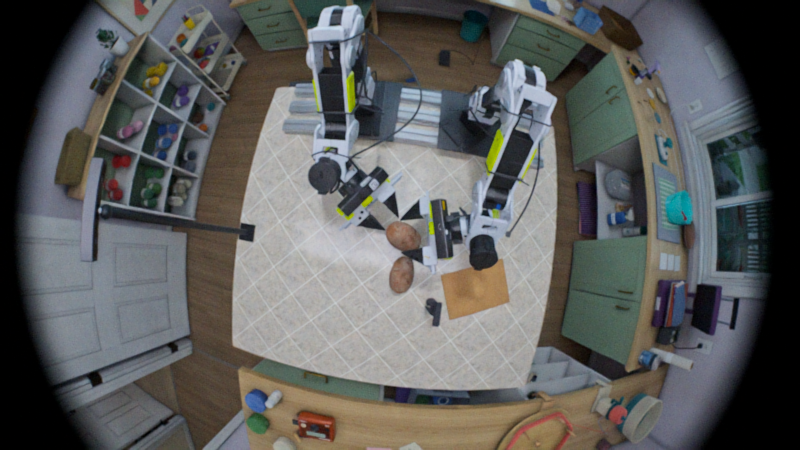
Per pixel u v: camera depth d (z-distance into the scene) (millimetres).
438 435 751
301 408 762
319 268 756
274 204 773
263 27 1418
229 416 1533
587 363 1579
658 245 812
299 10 1142
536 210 771
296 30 1510
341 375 725
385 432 754
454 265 756
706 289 517
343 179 530
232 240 1676
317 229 766
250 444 734
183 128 1339
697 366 533
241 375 771
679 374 639
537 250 759
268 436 743
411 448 745
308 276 753
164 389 1532
